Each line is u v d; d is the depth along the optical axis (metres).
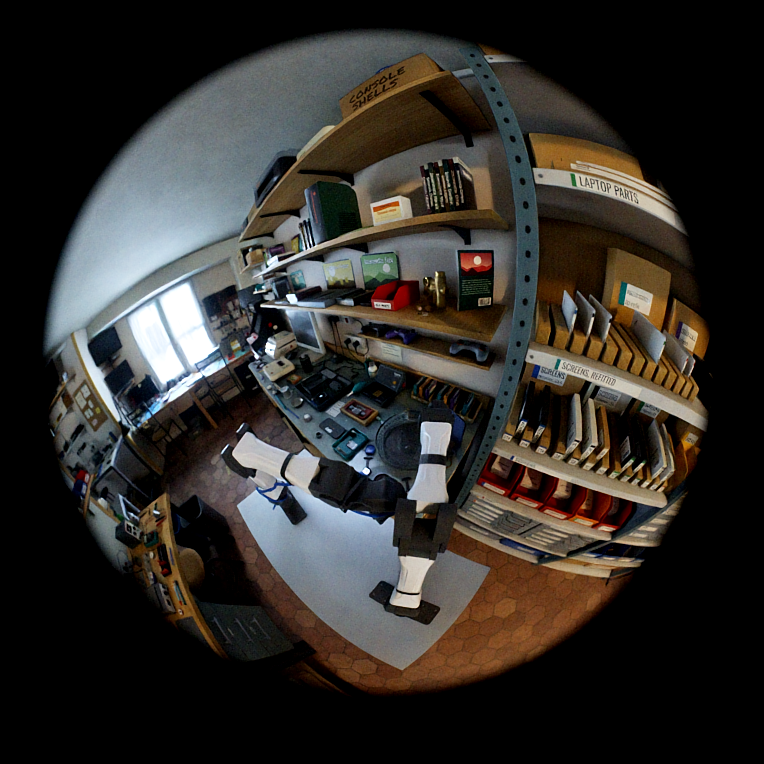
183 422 2.139
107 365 0.899
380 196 0.652
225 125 0.196
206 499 1.224
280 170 0.484
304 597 0.273
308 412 0.993
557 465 0.323
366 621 0.212
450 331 0.482
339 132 0.301
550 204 0.202
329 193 0.582
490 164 0.336
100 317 0.646
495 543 0.752
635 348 0.147
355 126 0.282
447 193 0.387
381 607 0.254
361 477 0.321
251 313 2.297
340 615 0.228
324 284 1.241
